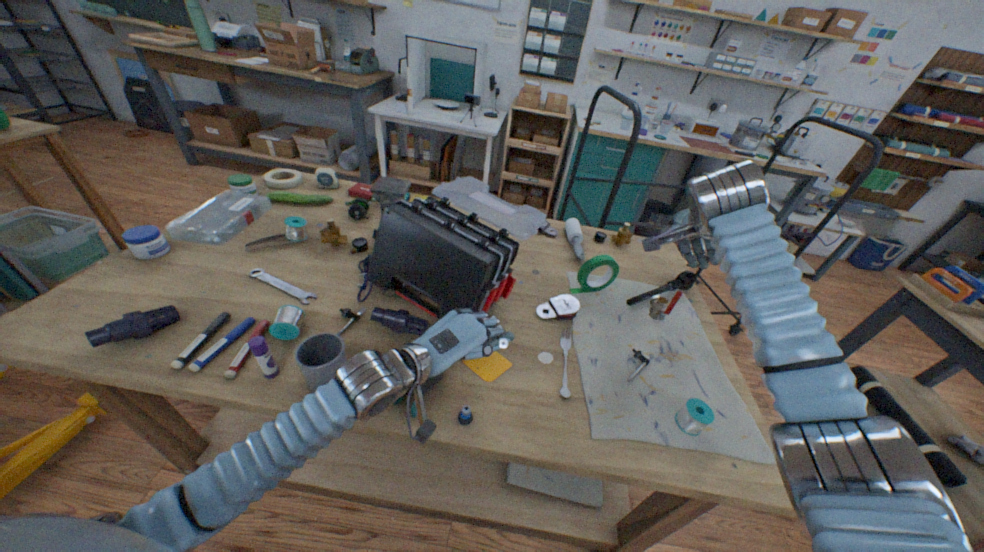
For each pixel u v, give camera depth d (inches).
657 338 34.59
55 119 126.17
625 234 46.11
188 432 38.93
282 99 122.14
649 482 23.65
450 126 94.92
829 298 107.96
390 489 41.42
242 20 108.25
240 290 31.52
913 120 96.01
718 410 28.87
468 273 26.14
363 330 30.01
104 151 113.25
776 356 12.43
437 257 26.68
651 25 96.64
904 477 9.08
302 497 47.44
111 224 66.65
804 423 11.51
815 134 108.55
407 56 92.59
